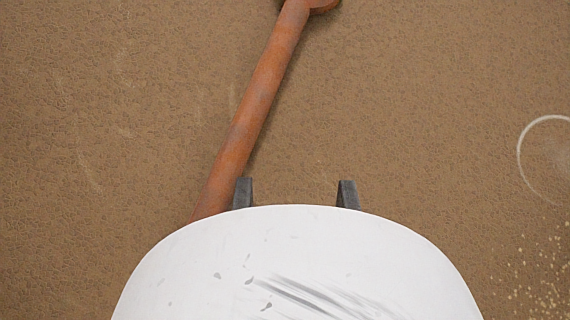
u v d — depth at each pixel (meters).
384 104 0.245
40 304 0.207
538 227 0.239
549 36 0.265
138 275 0.079
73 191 0.220
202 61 0.241
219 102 0.237
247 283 0.065
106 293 0.211
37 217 0.215
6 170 0.219
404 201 0.235
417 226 0.232
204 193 0.212
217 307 0.063
